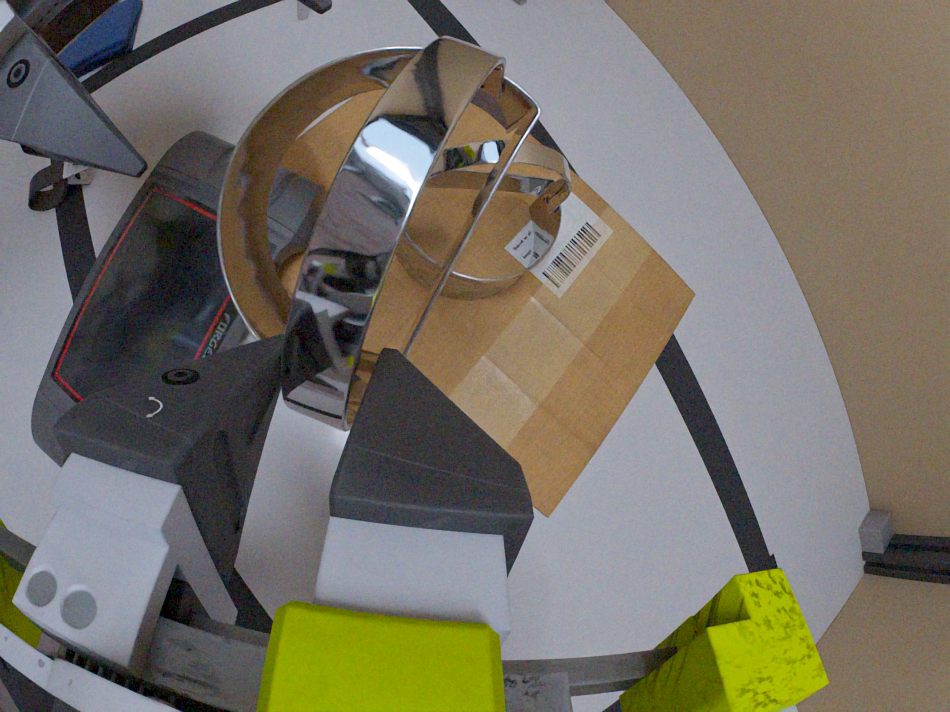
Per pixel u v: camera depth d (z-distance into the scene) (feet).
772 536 1.118
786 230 1.231
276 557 0.796
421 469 0.201
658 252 1.124
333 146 0.929
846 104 0.797
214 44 0.889
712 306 1.150
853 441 1.288
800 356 1.238
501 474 0.209
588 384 1.004
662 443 1.048
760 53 0.939
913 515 1.076
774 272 1.253
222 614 0.211
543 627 0.912
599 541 0.973
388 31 1.023
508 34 1.122
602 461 1.000
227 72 0.892
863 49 0.639
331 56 0.970
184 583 0.170
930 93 0.530
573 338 1.010
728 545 1.068
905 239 0.835
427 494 0.186
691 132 1.248
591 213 1.072
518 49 1.120
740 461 1.110
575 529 0.962
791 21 0.776
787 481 1.157
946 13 0.323
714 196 1.223
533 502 0.935
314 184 0.800
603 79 1.183
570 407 0.985
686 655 0.165
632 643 0.960
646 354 1.056
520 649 0.891
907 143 0.685
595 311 1.034
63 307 0.722
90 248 0.755
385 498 0.179
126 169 0.248
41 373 0.687
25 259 0.691
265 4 0.941
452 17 1.083
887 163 0.778
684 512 1.041
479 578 0.170
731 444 1.108
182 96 0.853
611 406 1.012
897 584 1.056
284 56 0.937
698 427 1.083
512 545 0.196
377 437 0.222
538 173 1.051
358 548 0.170
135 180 0.802
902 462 1.093
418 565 0.170
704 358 1.117
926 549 0.986
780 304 1.240
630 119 1.181
